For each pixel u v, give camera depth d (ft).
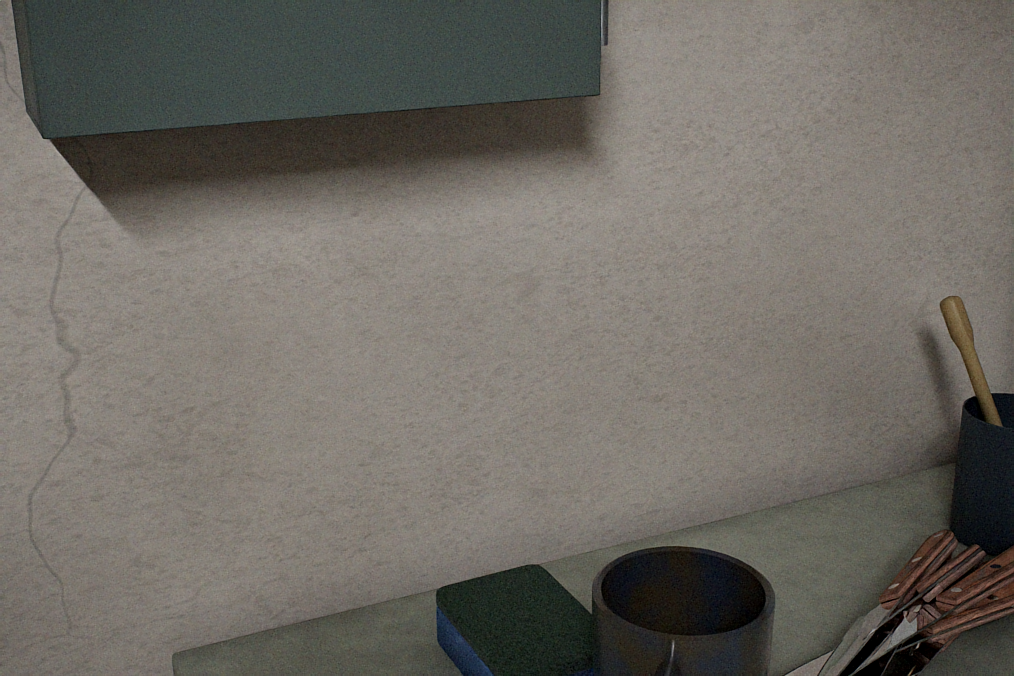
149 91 1.705
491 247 2.297
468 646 2.062
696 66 2.373
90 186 1.965
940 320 2.837
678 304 2.513
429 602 2.338
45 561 2.107
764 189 2.523
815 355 2.707
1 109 1.878
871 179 2.634
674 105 2.376
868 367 2.784
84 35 1.650
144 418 2.109
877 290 2.730
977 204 2.783
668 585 1.918
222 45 1.729
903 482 2.802
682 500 2.664
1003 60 2.695
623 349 2.487
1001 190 2.802
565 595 2.155
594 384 2.482
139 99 1.703
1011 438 2.390
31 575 2.104
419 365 2.303
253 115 1.775
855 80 2.542
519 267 2.334
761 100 2.458
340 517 2.323
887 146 2.626
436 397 2.337
